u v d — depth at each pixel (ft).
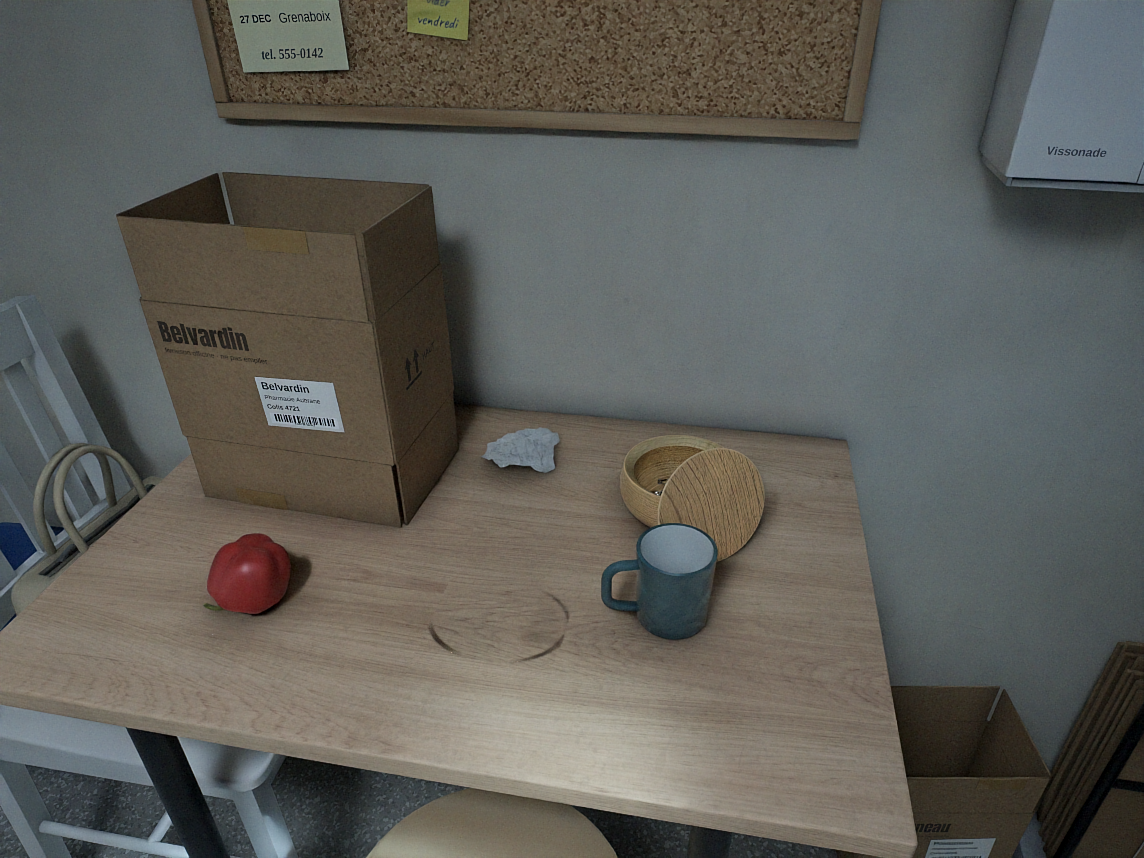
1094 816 3.853
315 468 3.160
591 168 3.330
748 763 2.305
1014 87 2.676
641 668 2.605
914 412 3.647
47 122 3.674
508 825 3.165
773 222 3.310
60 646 2.690
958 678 4.457
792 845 4.605
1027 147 2.622
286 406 3.021
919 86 2.946
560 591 2.910
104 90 3.540
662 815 2.233
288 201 3.249
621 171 3.314
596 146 3.279
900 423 3.690
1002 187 3.076
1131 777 3.954
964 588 4.121
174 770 2.863
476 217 3.538
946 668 4.434
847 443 3.745
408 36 3.150
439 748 2.352
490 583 2.947
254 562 2.698
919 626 4.310
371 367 2.831
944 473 3.786
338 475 3.150
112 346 4.310
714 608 2.834
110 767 3.535
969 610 4.190
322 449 3.095
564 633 2.736
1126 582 3.921
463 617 2.801
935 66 2.902
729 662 2.624
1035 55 2.509
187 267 2.792
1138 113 2.512
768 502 3.356
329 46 3.207
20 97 3.632
